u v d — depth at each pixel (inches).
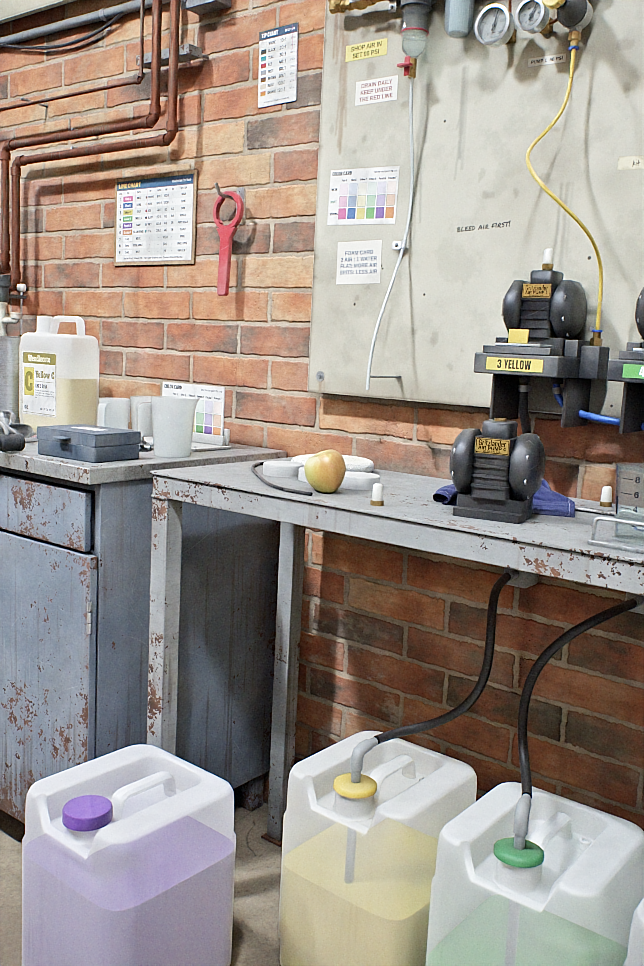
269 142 78.86
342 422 76.42
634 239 58.53
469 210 65.59
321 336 74.80
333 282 73.61
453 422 69.86
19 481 69.45
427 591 72.56
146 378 91.10
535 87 61.80
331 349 74.28
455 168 66.01
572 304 57.58
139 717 70.51
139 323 91.08
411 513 52.00
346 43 70.97
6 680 72.79
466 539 48.62
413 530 50.66
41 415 82.67
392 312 70.35
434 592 72.16
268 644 82.06
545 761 67.37
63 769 68.94
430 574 72.25
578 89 59.99
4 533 71.31
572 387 58.66
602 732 64.45
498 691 69.33
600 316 58.23
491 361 58.52
